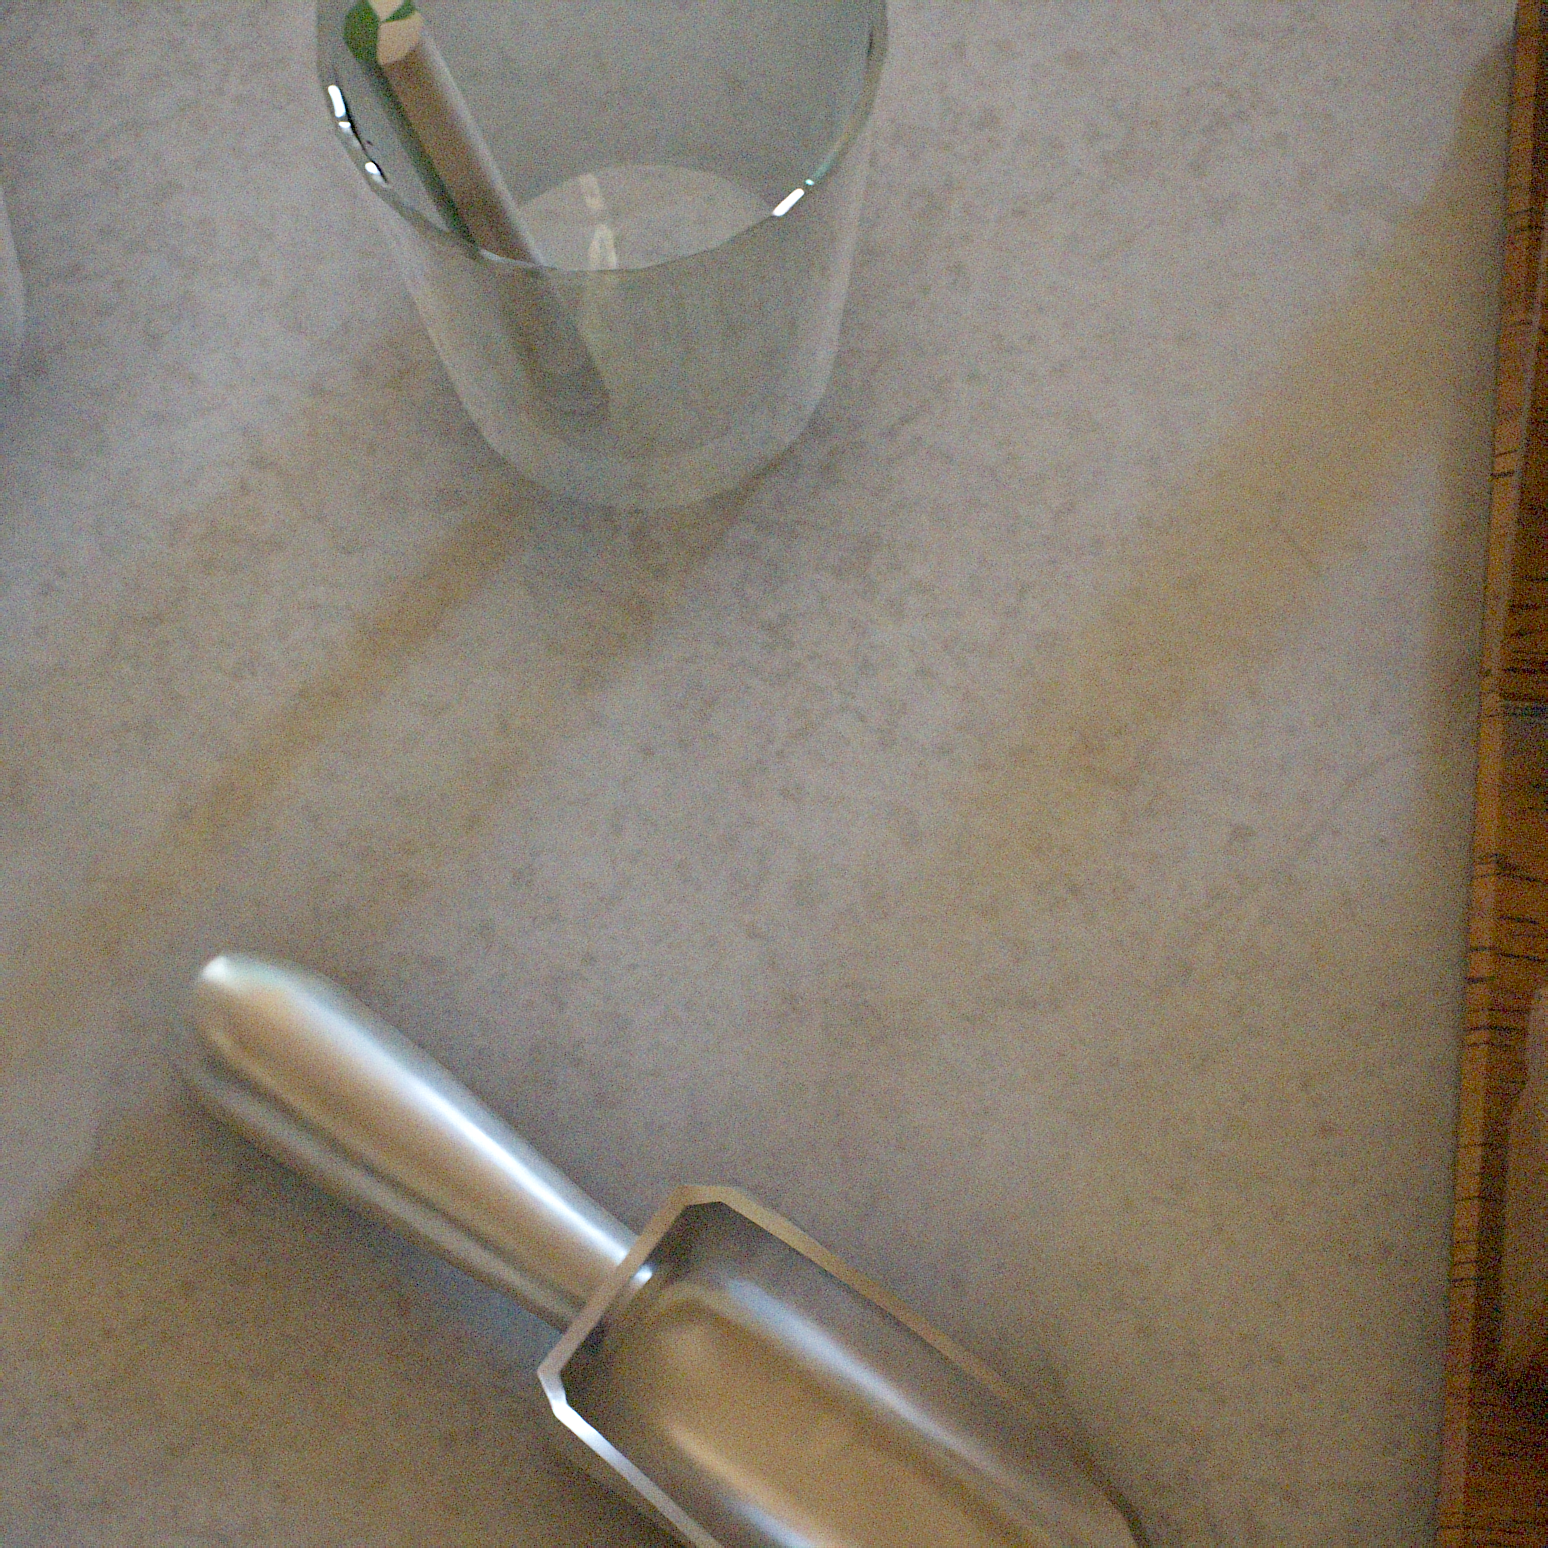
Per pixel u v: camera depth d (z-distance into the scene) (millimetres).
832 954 672
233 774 685
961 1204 659
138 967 675
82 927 678
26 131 723
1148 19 723
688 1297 652
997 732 683
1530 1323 599
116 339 710
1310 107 717
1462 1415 635
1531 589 648
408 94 569
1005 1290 654
